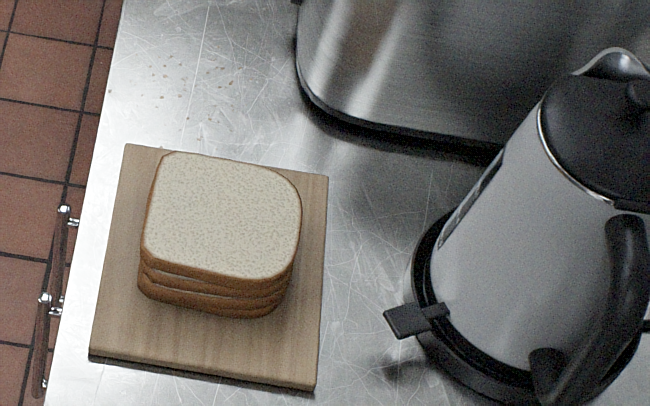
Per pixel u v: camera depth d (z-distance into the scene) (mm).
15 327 2014
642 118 838
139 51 1139
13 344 1996
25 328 2014
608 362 822
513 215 874
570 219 837
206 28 1162
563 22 981
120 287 982
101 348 951
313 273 1005
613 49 888
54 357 958
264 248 950
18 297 2045
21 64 2325
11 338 2002
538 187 846
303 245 1020
